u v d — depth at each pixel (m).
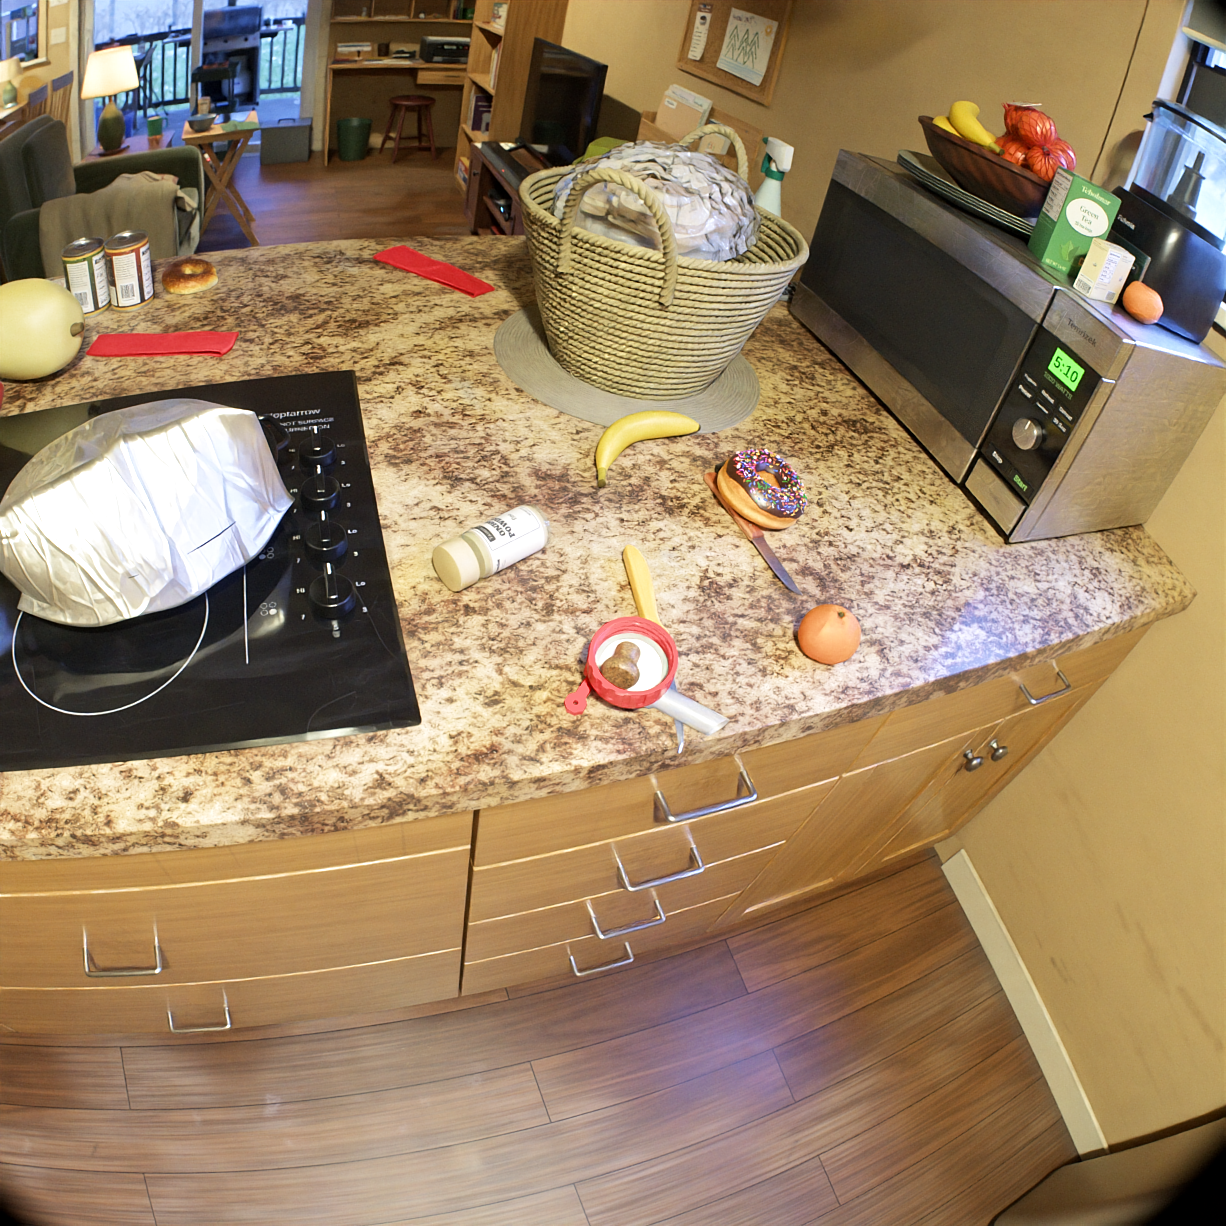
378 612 0.649
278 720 0.555
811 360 1.155
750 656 0.691
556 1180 1.006
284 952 0.784
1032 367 0.798
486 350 1.000
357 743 0.561
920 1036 1.261
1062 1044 1.157
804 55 1.608
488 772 0.565
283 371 0.899
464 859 0.710
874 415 1.065
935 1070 1.203
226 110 3.829
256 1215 0.845
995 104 1.119
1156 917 0.987
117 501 0.535
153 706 0.538
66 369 0.848
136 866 0.552
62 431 0.750
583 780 0.602
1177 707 0.980
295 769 0.535
